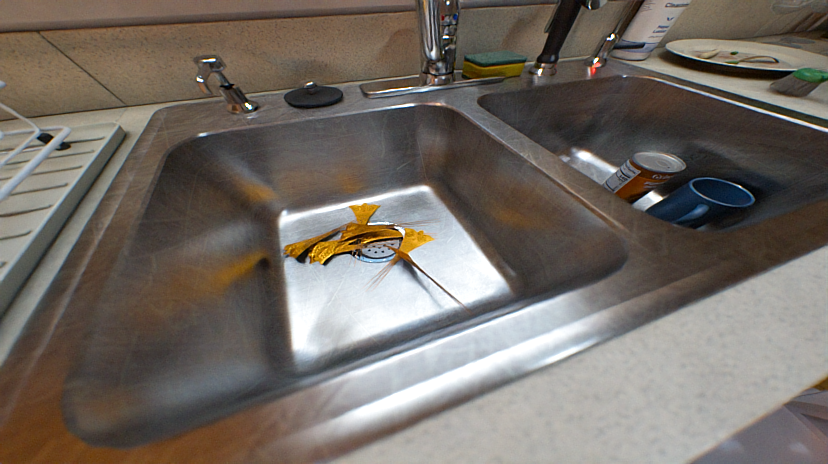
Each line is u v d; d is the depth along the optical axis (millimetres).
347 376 124
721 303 151
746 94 379
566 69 457
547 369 127
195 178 293
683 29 547
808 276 164
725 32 596
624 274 163
